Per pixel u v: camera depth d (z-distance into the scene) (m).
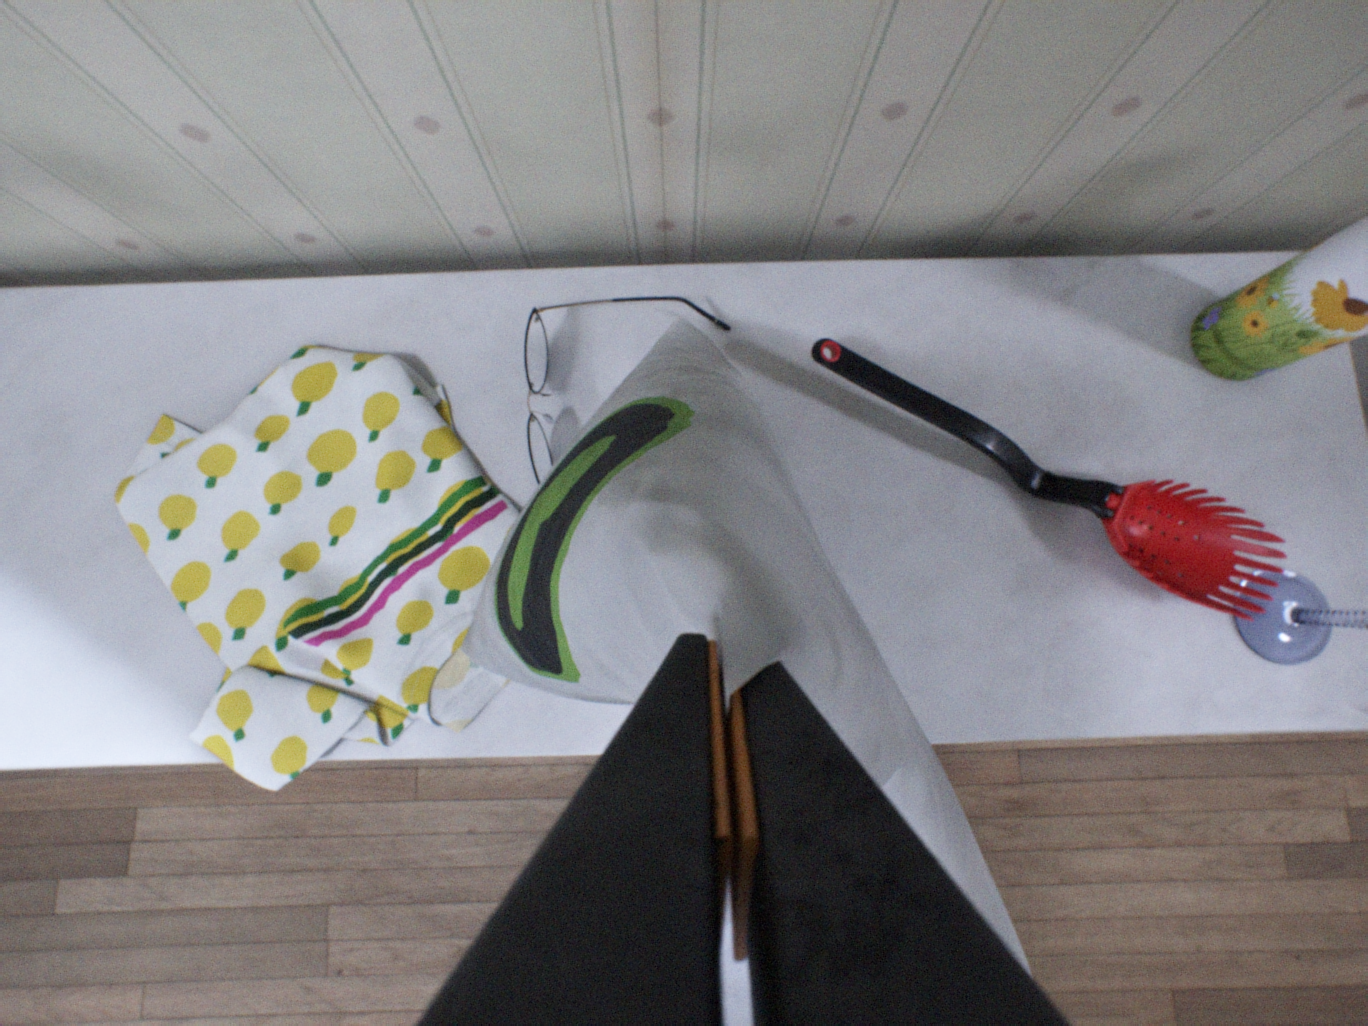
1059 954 1.148
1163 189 0.441
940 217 0.470
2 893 1.170
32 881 1.173
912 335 0.484
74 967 1.151
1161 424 0.474
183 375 0.482
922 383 0.479
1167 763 1.196
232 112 0.348
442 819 1.186
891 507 0.465
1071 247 0.515
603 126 0.369
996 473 0.468
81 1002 1.142
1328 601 0.454
